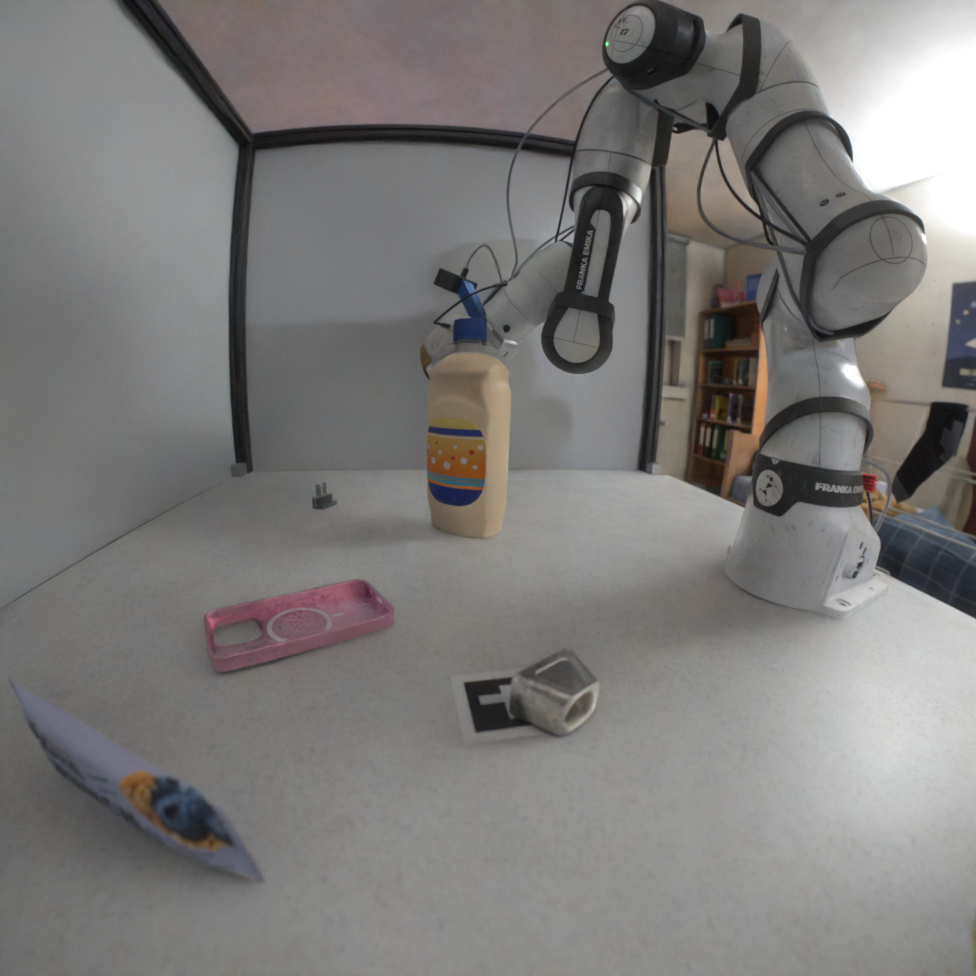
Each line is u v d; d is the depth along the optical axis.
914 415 1.592
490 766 0.185
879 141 1.125
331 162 0.700
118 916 0.080
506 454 0.502
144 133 0.362
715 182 1.999
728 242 2.921
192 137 0.472
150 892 0.093
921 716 0.167
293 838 0.134
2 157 0.187
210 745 0.175
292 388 0.829
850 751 0.160
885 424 1.795
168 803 0.097
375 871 0.125
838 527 0.298
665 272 0.826
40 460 0.304
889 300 0.207
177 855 0.112
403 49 1.135
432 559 0.444
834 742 0.169
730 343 2.909
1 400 0.248
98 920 0.076
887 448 1.792
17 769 0.120
